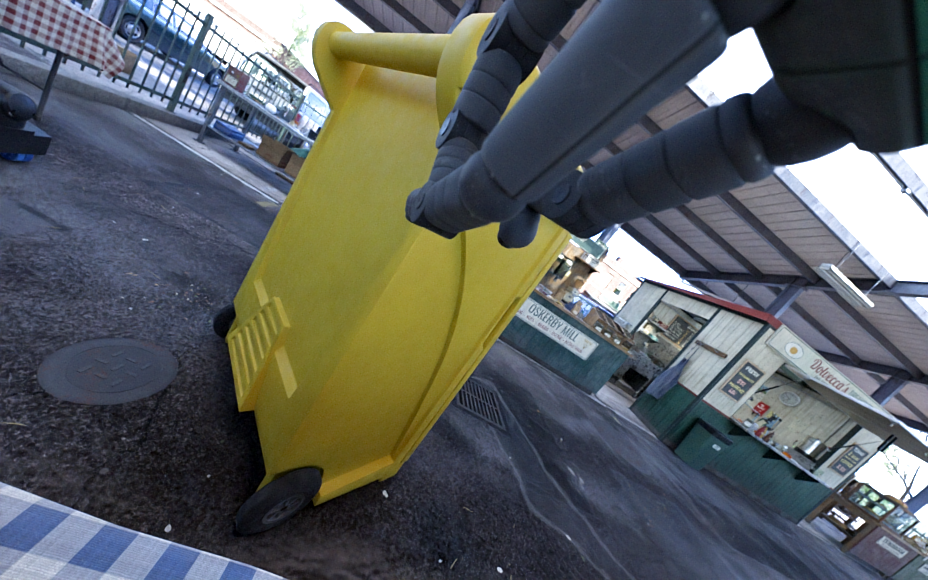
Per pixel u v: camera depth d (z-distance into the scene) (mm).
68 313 946
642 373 6286
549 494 1642
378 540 916
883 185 4534
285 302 911
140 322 1067
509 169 60
